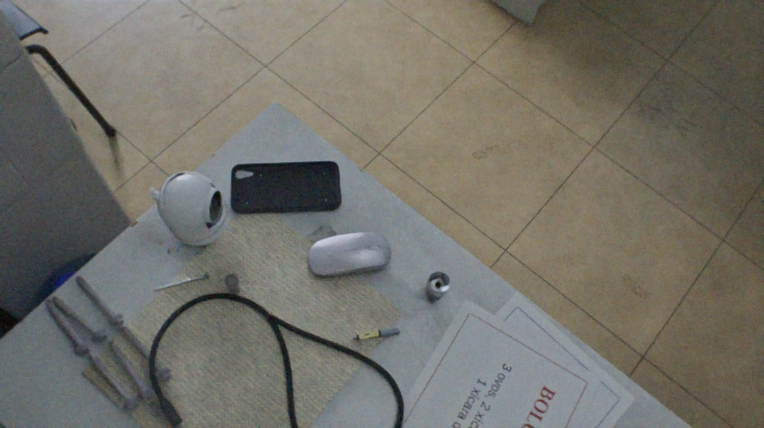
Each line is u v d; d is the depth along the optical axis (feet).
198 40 6.773
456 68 6.844
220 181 3.230
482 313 3.046
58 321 2.879
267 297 2.999
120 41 6.707
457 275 3.117
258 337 2.923
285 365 2.859
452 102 6.670
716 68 7.093
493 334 3.010
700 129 6.752
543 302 5.882
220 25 6.868
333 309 2.997
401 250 3.149
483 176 6.353
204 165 3.260
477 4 7.213
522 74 6.871
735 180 6.534
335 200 3.213
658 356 5.752
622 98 6.838
